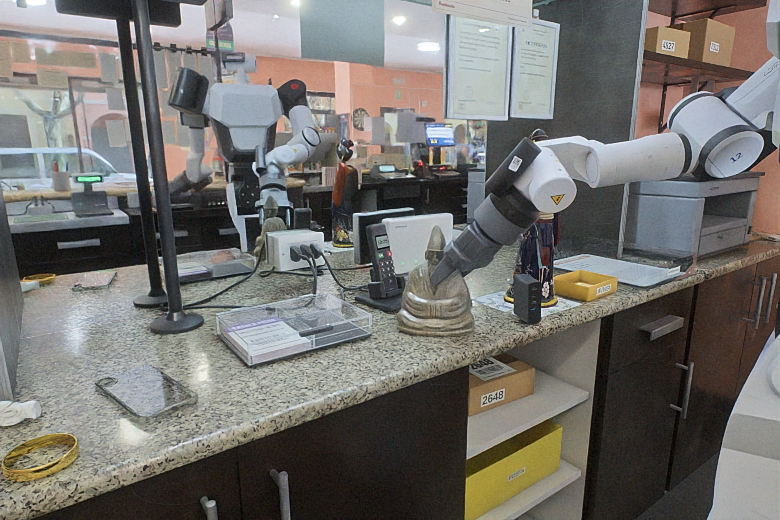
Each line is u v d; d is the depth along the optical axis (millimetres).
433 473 862
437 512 889
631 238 1530
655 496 1462
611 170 747
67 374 748
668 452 1456
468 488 1036
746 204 1588
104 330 931
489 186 778
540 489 1167
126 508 564
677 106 770
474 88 1399
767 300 1715
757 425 552
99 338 891
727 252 1556
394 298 1065
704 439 1611
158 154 868
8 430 599
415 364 772
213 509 580
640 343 1223
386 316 993
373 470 778
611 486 1279
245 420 617
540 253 1010
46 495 493
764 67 694
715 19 1980
